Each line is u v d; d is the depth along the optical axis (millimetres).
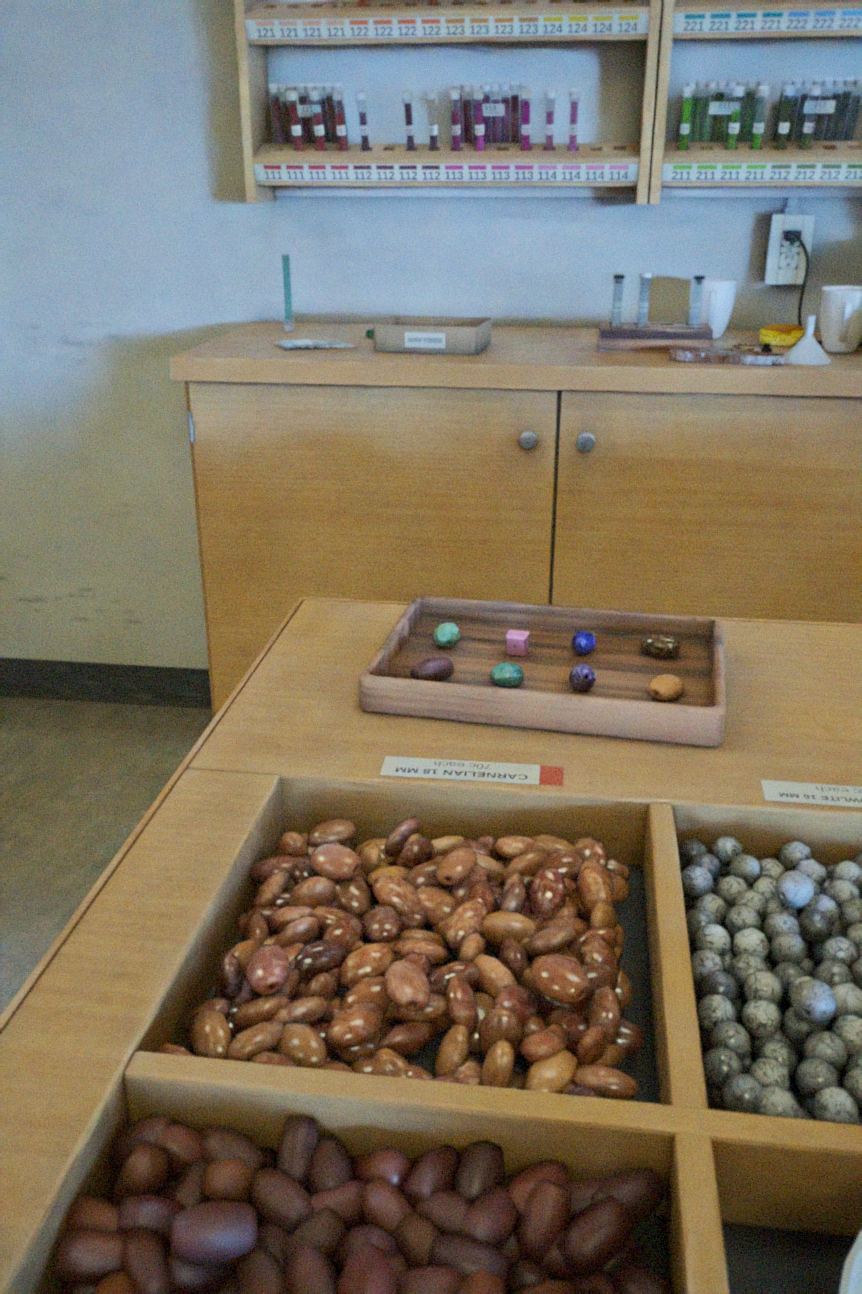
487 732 610
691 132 2071
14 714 2662
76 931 450
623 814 550
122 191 2263
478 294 2246
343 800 569
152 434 2451
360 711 634
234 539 1993
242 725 618
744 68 2021
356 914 496
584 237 2179
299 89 2044
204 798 545
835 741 601
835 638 735
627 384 1783
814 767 574
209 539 1999
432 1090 372
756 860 520
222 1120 382
